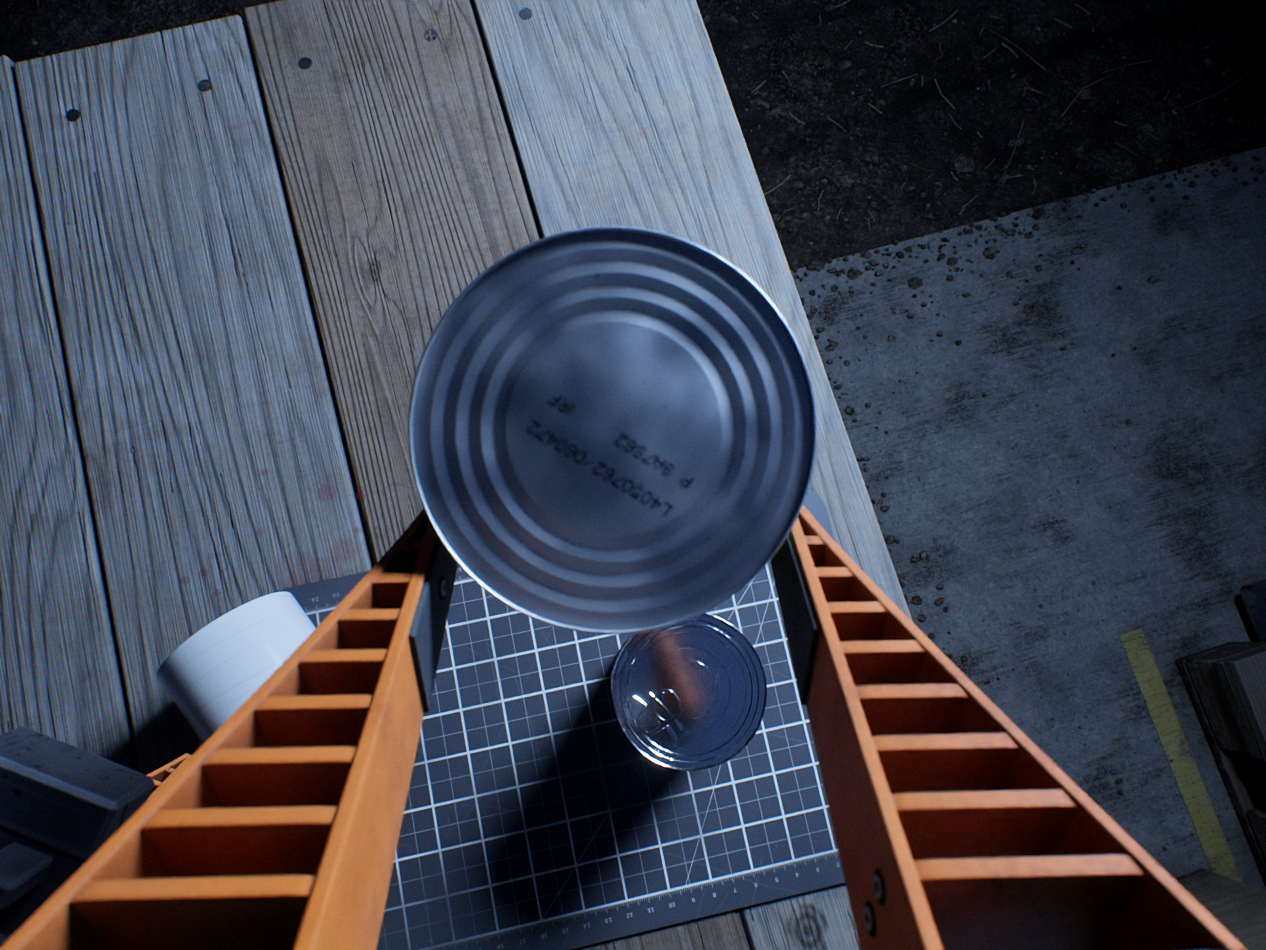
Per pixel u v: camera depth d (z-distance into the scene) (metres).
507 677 0.525
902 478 1.387
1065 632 1.349
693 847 0.510
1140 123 1.542
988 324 1.447
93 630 0.522
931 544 1.368
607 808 0.512
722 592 0.160
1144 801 1.304
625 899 0.503
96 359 0.556
